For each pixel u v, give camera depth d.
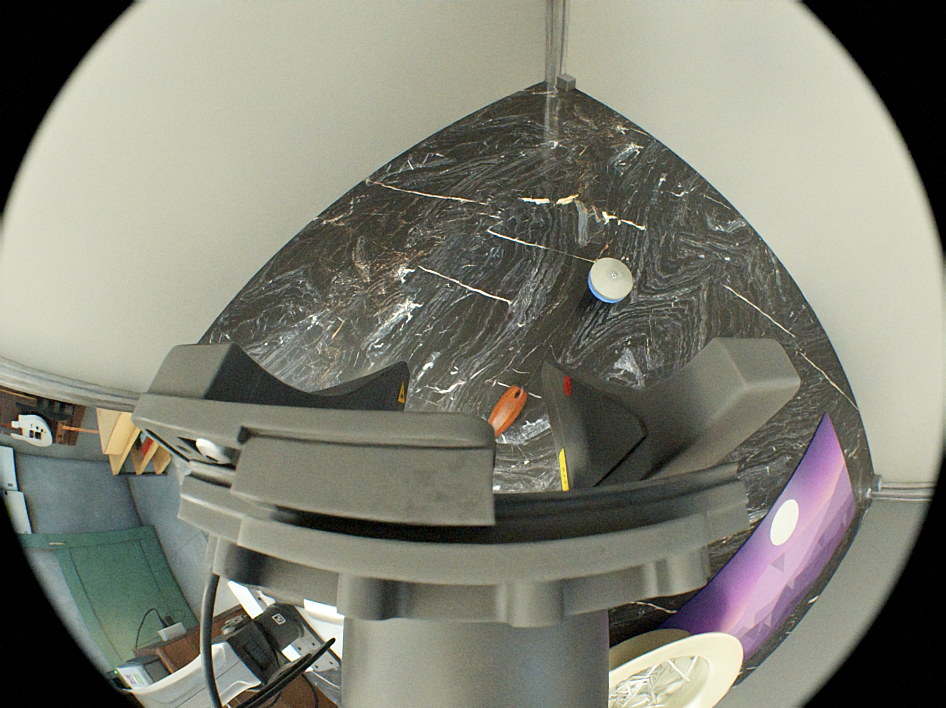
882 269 0.131
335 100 0.303
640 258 0.370
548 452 0.337
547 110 0.447
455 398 0.364
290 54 0.205
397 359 0.382
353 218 0.440
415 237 0.416
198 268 0.349
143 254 0.252
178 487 1.353
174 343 0.397
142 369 0.361
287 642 0.255
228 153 0.260
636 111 0.396
